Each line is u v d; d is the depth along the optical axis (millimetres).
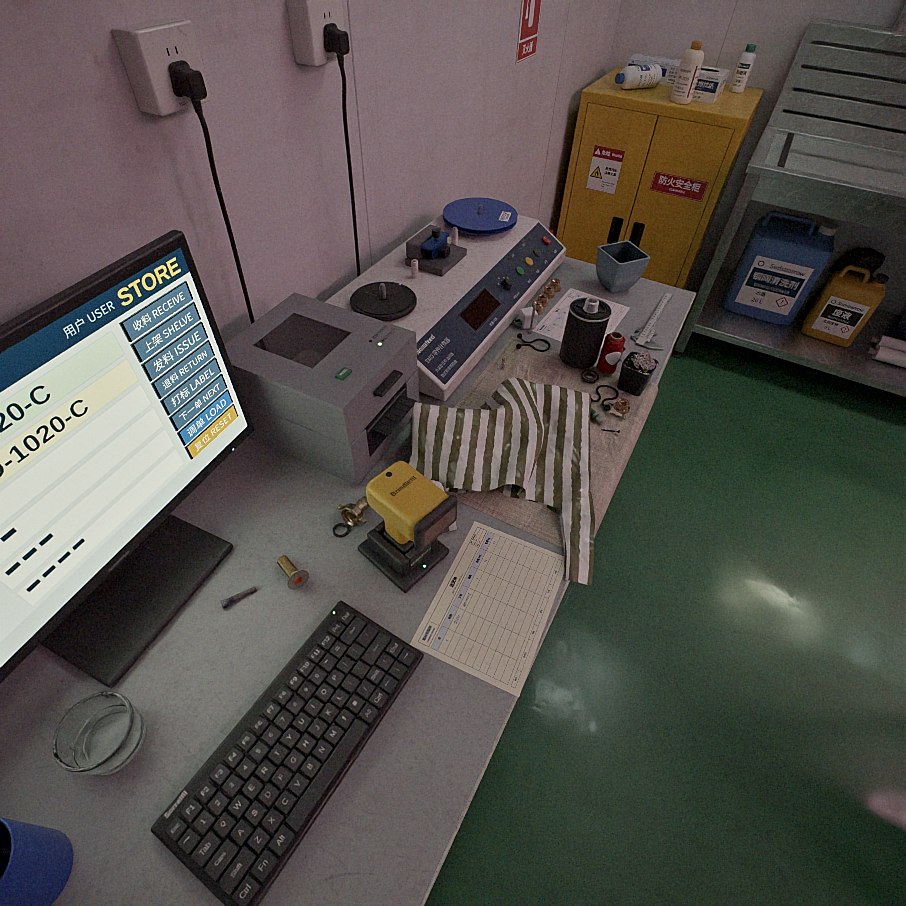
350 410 716
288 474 837
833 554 1634
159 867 503
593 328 946
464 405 953
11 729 580
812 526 1704
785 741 1271
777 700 1336
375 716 585
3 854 461
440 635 666
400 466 640
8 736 575
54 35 544
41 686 612
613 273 1170
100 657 623
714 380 2191
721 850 1123
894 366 1996
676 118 1819
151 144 679
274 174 876
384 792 551
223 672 629
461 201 1264
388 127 1090
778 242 1961
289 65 818
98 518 576
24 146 560
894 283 2190
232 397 712
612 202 2105
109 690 611
